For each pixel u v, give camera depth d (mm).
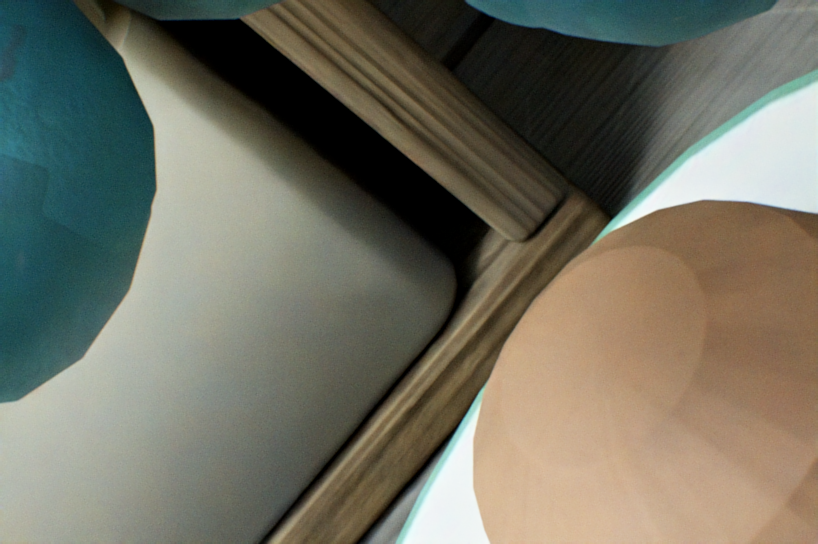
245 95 179
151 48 167
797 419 109
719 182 151
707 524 109
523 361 122
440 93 180
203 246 177
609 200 206
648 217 127
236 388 187
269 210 179
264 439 192
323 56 172
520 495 118
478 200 189
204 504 192
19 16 74
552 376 119
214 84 173
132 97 76
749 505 109
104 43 78
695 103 204
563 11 68
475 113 183
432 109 180
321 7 170
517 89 229
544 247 195
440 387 198
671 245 118
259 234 179
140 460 186
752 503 109
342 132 232
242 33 265
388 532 203
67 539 186
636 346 115
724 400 110
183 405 185
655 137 206
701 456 110
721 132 154
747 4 68
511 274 196
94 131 73
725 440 109
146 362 180
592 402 115
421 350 197
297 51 171
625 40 70
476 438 129
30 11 74
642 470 111
